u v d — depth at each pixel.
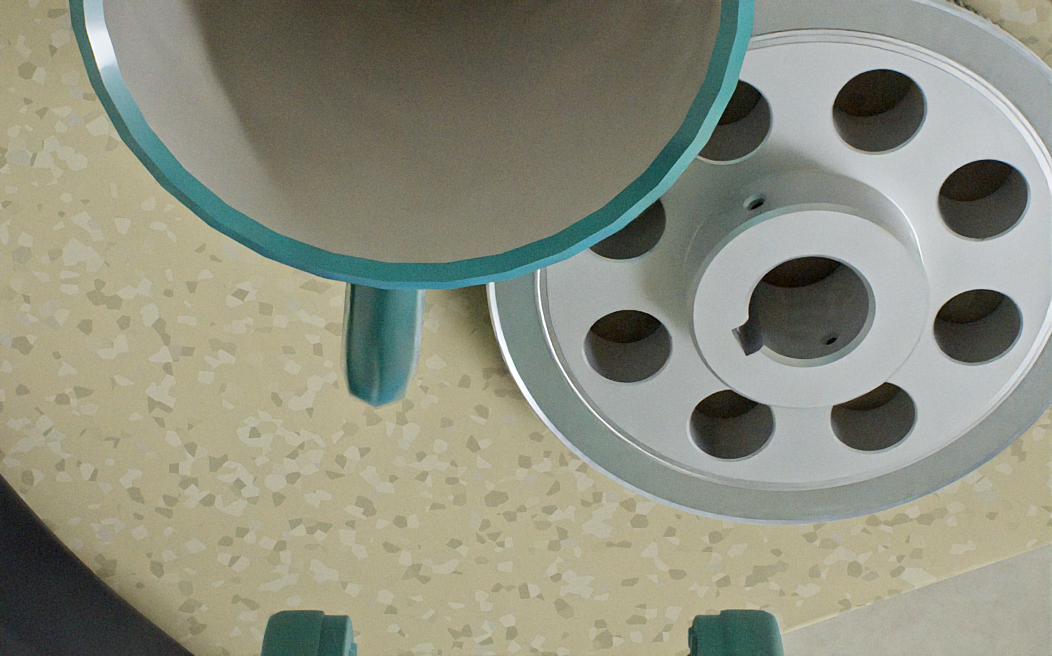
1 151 0.391
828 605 0.445
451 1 0.358
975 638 1.628
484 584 0.442
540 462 0.426
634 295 0.391
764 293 0.401
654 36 0.308
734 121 0.389
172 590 0.442
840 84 0.370
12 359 0.414
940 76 0.369
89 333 0.411
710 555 0.438
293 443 0.424
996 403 0.403
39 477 0.428
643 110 0.298
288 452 0.425
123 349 0.413
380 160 0.314
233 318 0.409
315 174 0.306
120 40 0.281
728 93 0.280
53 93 0.386
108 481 0.429
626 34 0.319
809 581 0.441
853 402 0.419
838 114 0.384
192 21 0.311
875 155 0.377
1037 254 0.387
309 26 0.340
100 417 0.421
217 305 0.408
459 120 0.325
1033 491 0.430
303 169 0.306
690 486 0.413
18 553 0.415
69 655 0.416
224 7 0.324
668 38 0.303
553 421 0.406
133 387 0.417
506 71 0.334
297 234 0.292
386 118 0.325
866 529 0.435
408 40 0.347
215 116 0.301
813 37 0.366
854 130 0.382
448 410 0.420
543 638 0.449
